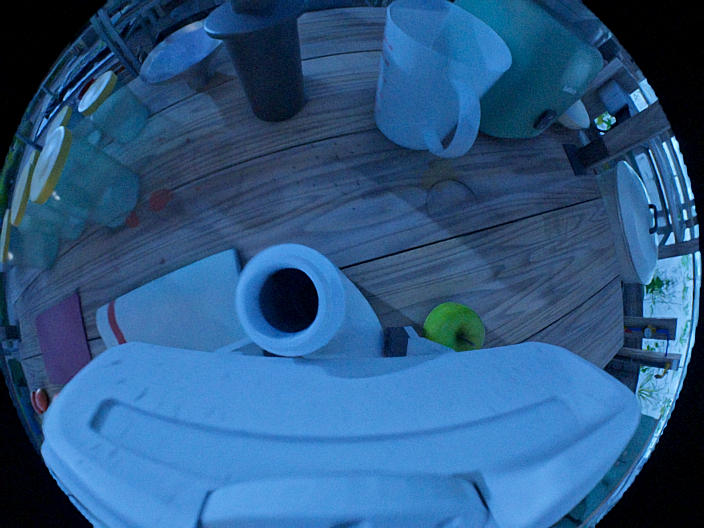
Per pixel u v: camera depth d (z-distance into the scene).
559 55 0.111
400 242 0.264
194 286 0.236
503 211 0.274
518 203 0.276
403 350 0.123
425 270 0.263
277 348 0.066
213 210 0.257
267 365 0.079
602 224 0.287
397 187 0.268
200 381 0.066
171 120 0.262
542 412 0.052
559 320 0.269
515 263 0.270
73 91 0.551
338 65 0.279
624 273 0.387
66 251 0.240
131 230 0.249
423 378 0.073
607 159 0.237
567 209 0.282
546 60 0.126
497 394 0.061
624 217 0.335
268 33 0.138
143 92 0.264
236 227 0.257
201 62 0.198
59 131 0.103
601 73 0.169
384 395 0.066
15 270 0.218
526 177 0.280
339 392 0.067
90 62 0.569
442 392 0.066
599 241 0.284
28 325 0.216
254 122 0.267
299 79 0.219
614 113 0.204
